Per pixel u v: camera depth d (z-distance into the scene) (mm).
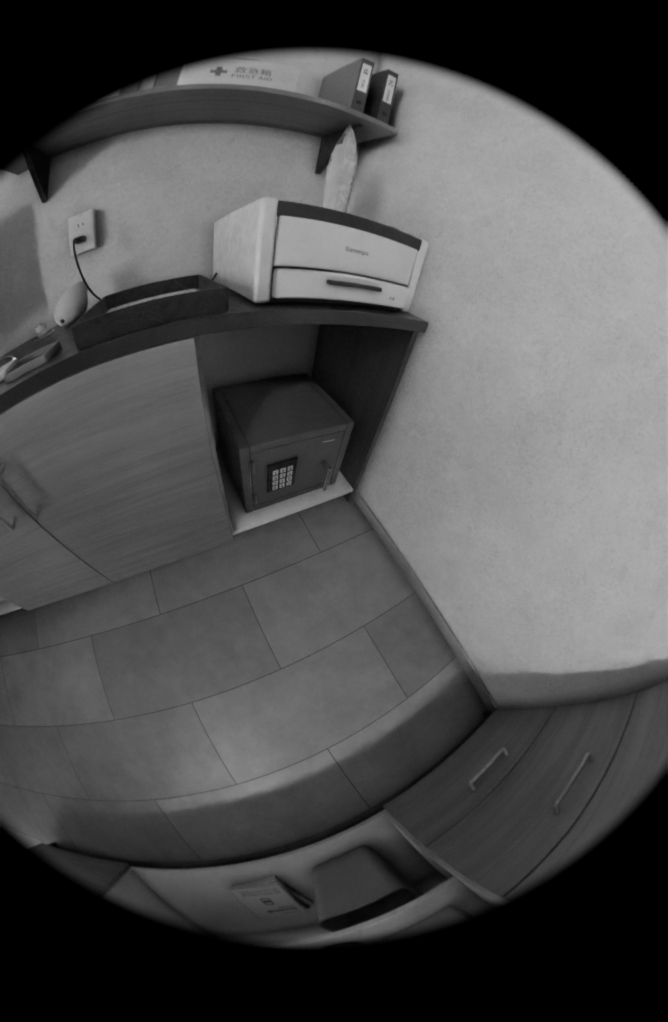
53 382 218
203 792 366
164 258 411
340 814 363
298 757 492
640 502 180
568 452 307
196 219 356
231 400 746
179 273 469
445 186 214
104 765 318
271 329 742
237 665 647
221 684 603
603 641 242
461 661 691
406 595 846
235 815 329
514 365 350
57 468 312
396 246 311
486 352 392
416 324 456
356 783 441
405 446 717
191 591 759
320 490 964
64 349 233
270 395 784
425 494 703
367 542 958
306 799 398
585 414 254
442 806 245
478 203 196
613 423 206
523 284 247
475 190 175
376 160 260
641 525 180
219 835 260
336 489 977
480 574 581
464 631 672
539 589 415
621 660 183
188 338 303
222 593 774
